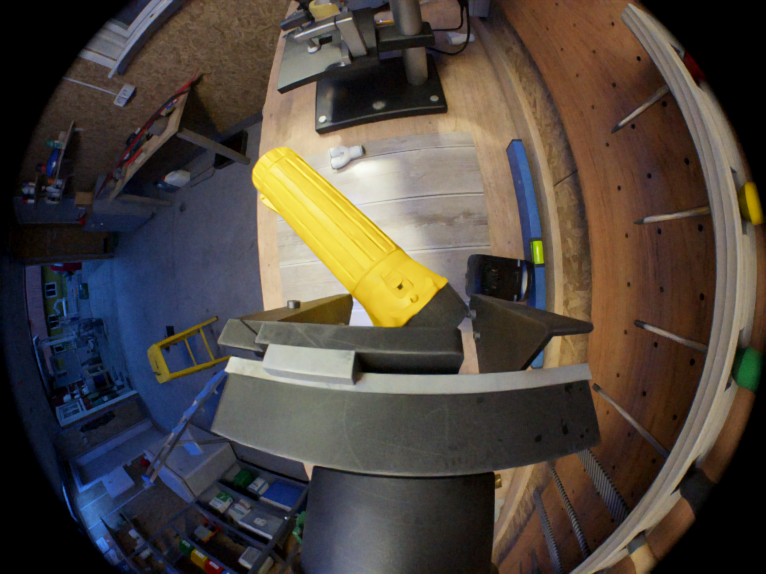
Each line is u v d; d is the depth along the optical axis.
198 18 0.324
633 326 0.149
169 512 1.018
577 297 0.304
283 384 0.053
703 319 0.057
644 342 0.129
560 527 0.170
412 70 0.348
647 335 0.126
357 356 0.055
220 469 1.639
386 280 0.147
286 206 0.167
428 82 0.391
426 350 0.052
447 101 0.415
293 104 0.484
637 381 0.132
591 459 0.144
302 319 0.086
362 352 0.053
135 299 2.147
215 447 1.754
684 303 0.079
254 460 1.899
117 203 1.279
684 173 0.057
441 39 0.384
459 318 0.141
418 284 0.144
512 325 0.083
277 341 0.056
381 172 0.462
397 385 0.052
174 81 0.654
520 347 0.074
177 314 1.878
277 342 0.056
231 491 1.380
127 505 0.732
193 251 1.729
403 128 0.443
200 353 1.846
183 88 0.715
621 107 0.097
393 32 0.250
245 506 1.299
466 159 0.425
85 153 0.597
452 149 0.428
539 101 0.278
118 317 2.442
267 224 0.530
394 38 0.252
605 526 0.088
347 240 0.153
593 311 0.228
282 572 0.830
